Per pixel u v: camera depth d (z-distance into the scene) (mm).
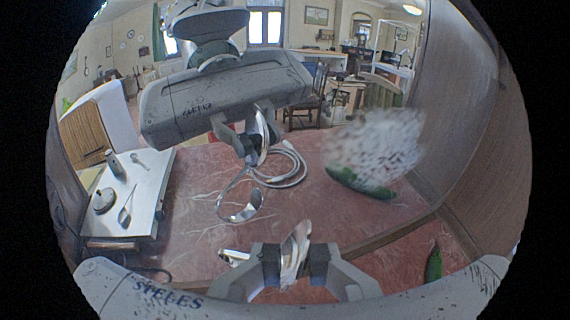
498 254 182
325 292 269
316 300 258
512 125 162
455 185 353
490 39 91
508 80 132
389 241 345
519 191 146
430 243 330
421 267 288
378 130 130
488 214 247
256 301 254
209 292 55
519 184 148
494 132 223
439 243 326
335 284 73
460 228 329
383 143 141
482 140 262
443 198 367
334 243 90
